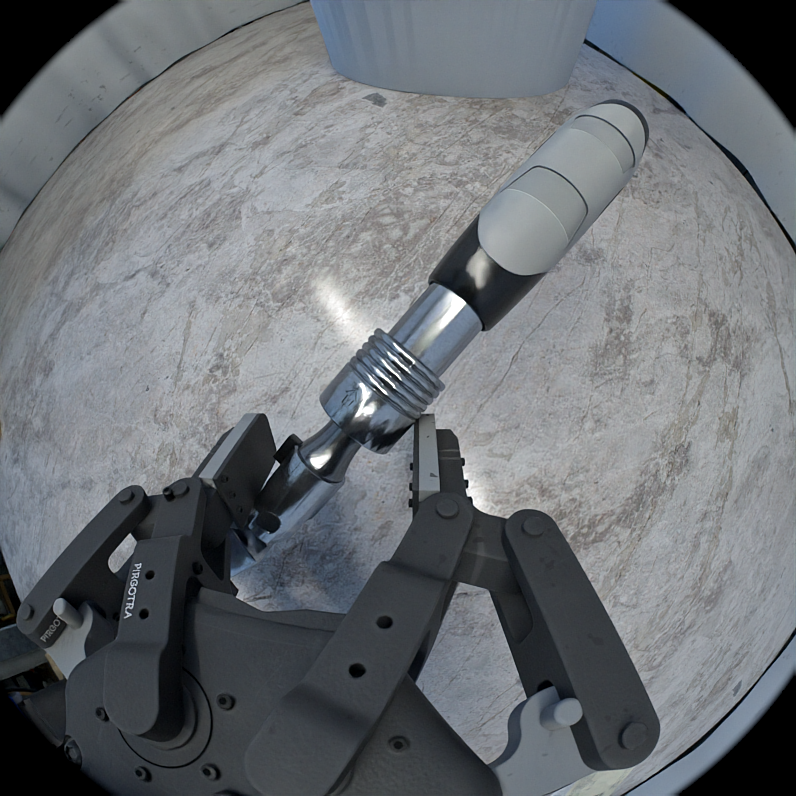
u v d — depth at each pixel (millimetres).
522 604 64
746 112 98
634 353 159
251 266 188
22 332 223
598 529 149
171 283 194
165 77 279
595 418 157
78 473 185
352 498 164
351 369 91
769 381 143
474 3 98
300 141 201
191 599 50
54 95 153
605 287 165
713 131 165
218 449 92
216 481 81
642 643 133
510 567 62
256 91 224
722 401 148
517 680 141
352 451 99
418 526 66
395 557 59
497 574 65
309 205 190
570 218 79
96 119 279
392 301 175
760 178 149
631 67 191
